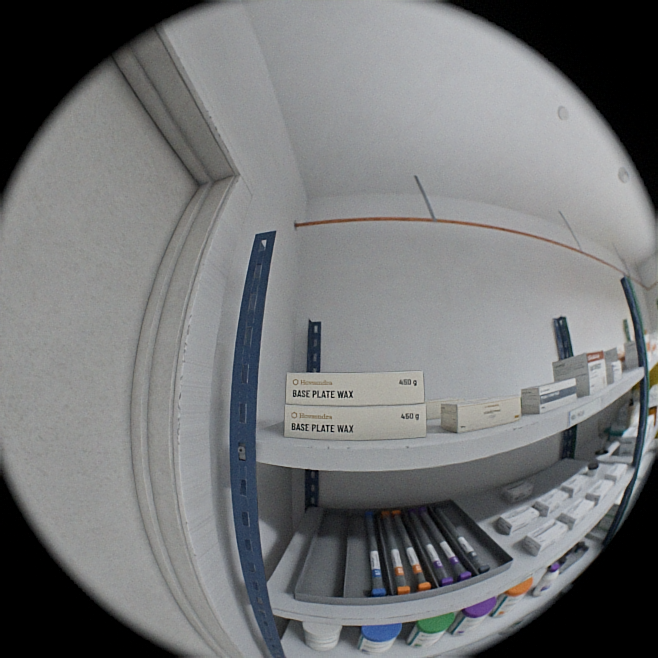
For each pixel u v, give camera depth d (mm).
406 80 329
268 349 512
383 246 812
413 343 685
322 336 741
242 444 228
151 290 243
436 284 731
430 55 190
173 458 186
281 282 615
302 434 255
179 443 191
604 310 504
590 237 607
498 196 740
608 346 450
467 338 657
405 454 199
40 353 71
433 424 319
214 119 198
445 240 781
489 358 622
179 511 164
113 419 162
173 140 196
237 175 321
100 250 146
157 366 216
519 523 211
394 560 252
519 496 331
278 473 507
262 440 228
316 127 577
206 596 110
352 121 544
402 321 713
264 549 335
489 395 586
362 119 531
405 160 698
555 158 332
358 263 804
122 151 121
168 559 129
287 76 346
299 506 579
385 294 750
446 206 837
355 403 261
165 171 218
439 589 134
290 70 321
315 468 209
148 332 220
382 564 258
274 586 192
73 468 80
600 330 493
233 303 357
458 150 575
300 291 806
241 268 382
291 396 275
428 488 535
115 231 162
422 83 324
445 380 632
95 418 135
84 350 134
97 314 153
